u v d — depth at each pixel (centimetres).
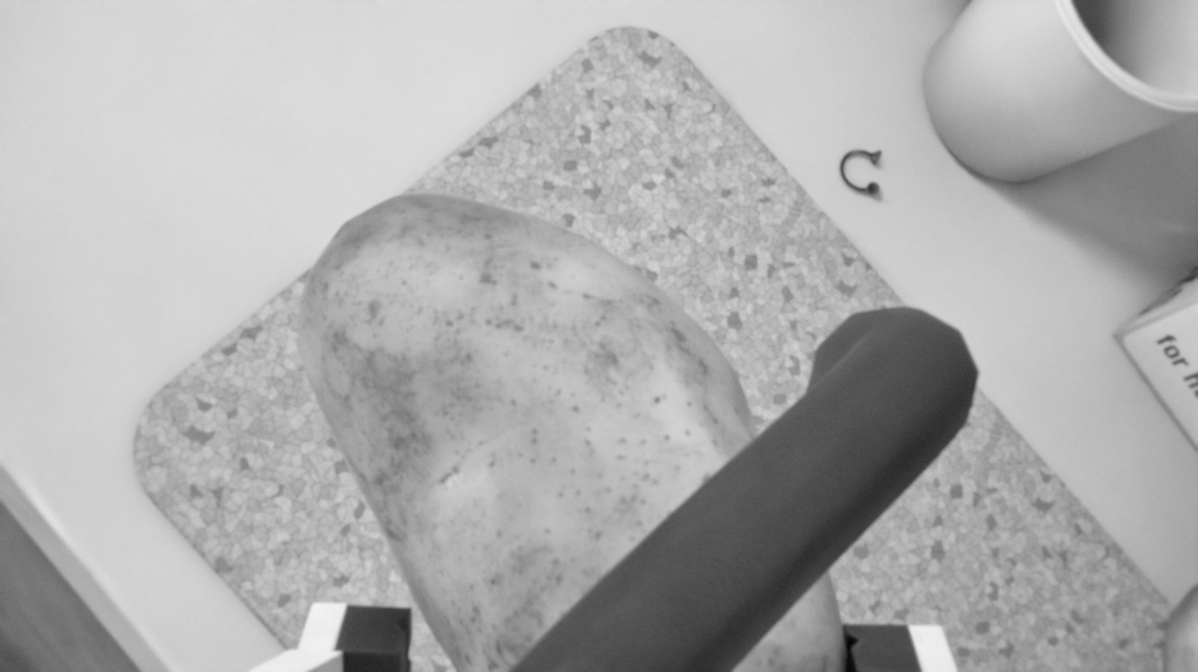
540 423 26.2
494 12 54.2
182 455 46.8
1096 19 58.5
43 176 48.0
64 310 47.2
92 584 46.3
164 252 48.6
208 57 50.5
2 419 45.9
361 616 27.8
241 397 47.8
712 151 55.1
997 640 54.0
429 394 26.7
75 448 46.3
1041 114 54.1
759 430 53.1
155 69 49.9
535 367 26.3
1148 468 58.1
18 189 47.6
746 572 8.4
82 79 49.1
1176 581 57.3
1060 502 56.1
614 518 25.9
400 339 26.8
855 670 27.0
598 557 25.8
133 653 47.5
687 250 53.9
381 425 27.2
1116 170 61.1
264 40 51.3
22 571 60.9
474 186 51.9
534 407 26.2
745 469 8.9
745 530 8.5
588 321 26.6
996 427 56.0
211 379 47.7
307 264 49.9
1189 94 54.6
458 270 26.8
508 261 26.9
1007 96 54.6
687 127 55.0
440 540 27.1
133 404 47.1
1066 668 54.6
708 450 26.4
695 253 53.9
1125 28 57.9
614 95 54.4
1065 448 57.2
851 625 28.2
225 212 49.5
